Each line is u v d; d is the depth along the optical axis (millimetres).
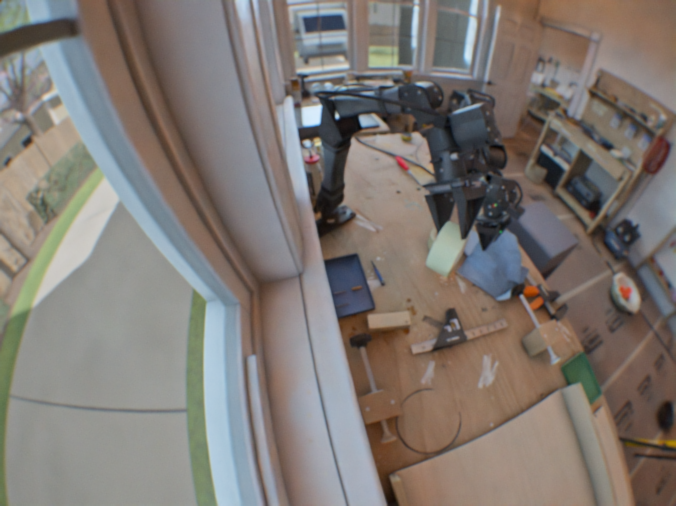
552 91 3243
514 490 342
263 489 194
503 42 1979
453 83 2593
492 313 646
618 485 245
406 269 750
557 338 496
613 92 1261
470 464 403
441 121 342
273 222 320
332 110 473
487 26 1900
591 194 1865
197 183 229
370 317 628
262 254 363
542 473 350
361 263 769
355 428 283
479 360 569
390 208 919
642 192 1378
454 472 397
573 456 352
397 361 585
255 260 369
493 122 324
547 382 504
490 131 314
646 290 1494
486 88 2538
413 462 435
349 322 653
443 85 2616
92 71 70
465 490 367
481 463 400
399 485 346
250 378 273
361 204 937
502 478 368
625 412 914
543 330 515
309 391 314
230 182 253
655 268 1299
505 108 2843
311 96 1926
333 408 300
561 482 320
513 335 600
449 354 586
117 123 108
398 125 2741
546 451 382
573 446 369
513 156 2920
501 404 492
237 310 319
